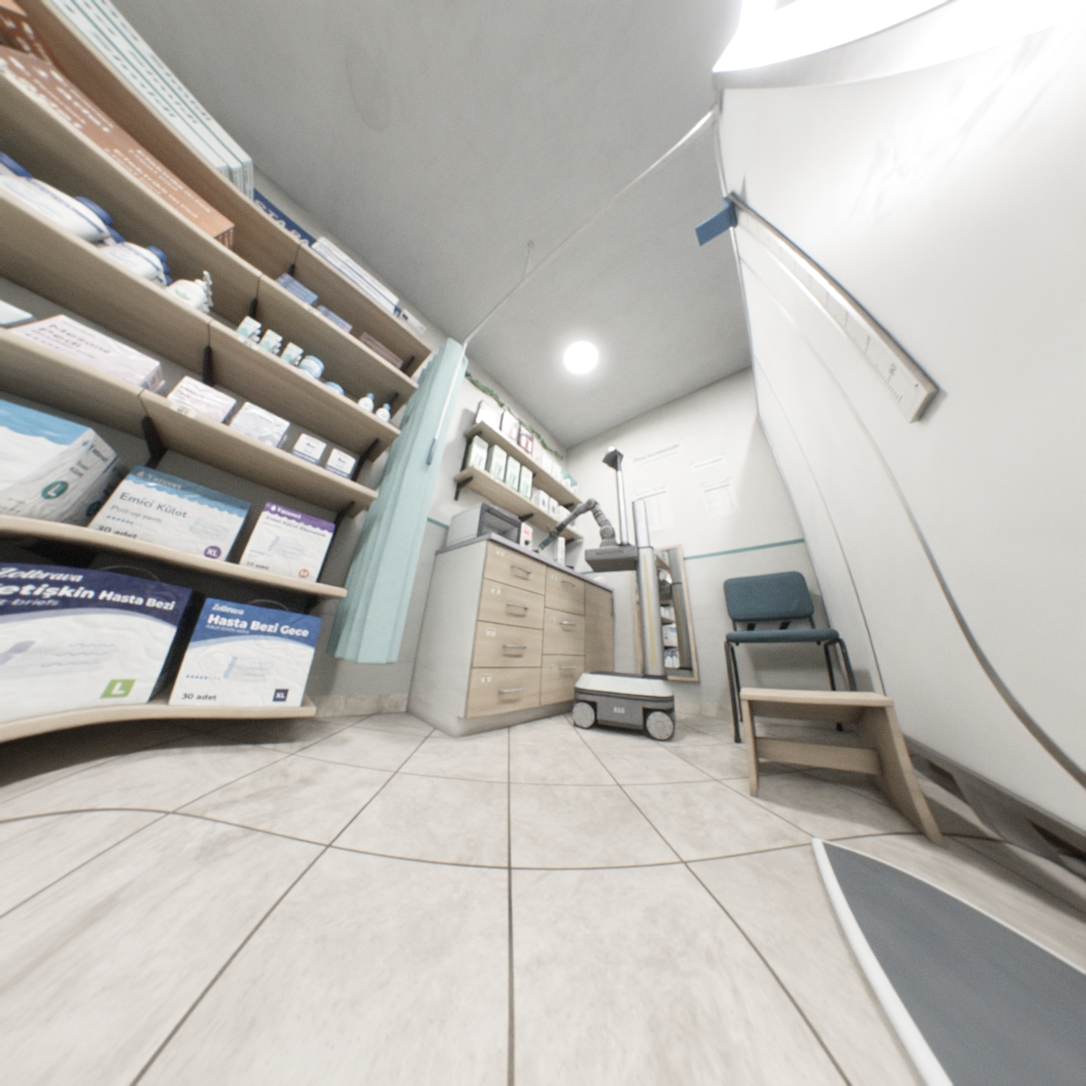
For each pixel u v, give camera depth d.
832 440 0.801
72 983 0.211
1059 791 0.338
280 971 0.207
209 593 0.797
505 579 1.270
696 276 1.497
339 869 0.323
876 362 0.450
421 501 1.097
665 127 0.935
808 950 0.249
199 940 0.223
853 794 0.549
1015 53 0.246
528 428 2.566
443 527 1.637
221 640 0.608
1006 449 0.284
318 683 0.999
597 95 0.877
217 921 0.235
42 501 0.453
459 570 1.321
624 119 0.927
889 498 0.560
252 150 1.019
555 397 2.502
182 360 0.770
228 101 0.930
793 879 0.334
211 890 0.259
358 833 0.408
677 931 0.270
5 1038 0.199
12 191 0.506
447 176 1.140
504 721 1.158
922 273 0.317
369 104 0.911
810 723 1.179
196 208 0.668
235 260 0.728
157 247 0.685
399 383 1.252
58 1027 0.197
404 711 1.233
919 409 0.383
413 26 0.788
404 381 1.241
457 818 0.498
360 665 1.135
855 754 0.571
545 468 2.337
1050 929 0.317
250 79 0.890
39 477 0.433
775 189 0.560
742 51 0.549
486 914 0.289
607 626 1.993
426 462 1.126
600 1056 0.180
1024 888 0.355
